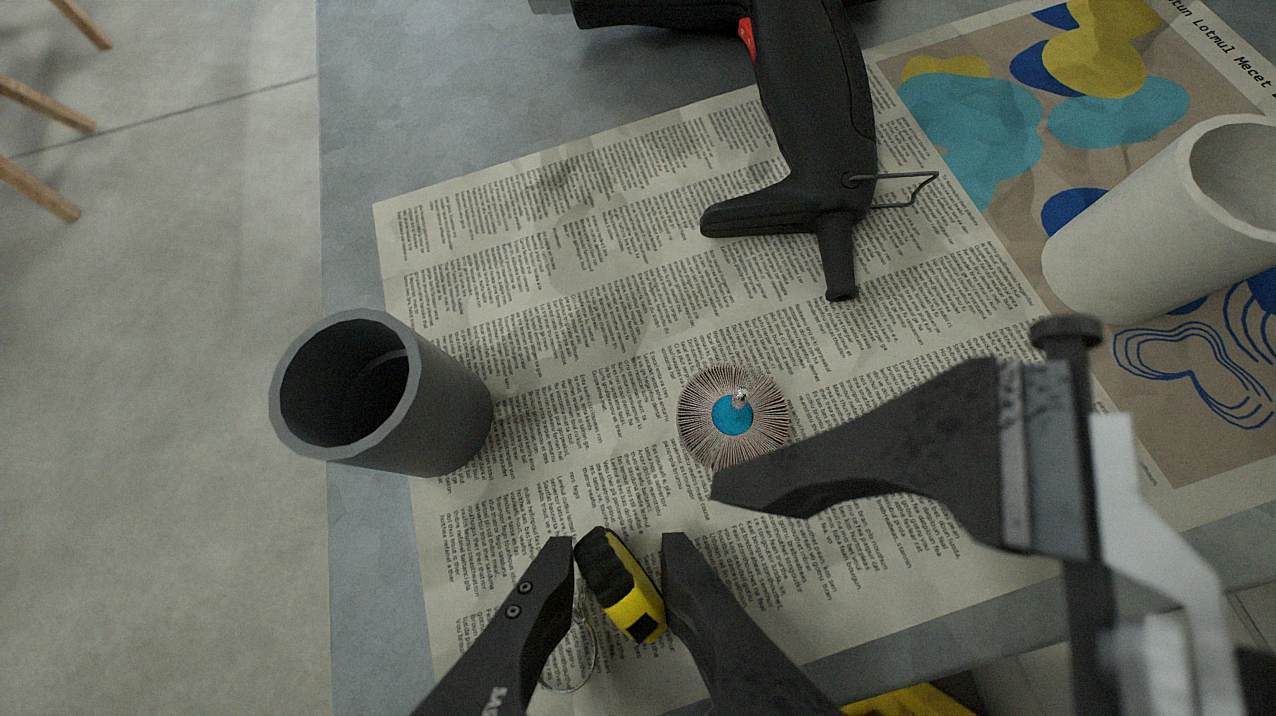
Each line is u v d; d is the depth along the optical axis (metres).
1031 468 0.100
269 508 1.143
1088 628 0.089
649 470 0.222
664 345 0.242
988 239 0.247
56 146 1.649
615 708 0.191
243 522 1.137
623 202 0.274
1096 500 0.095
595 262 0.262
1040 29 0.292
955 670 0.186
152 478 1.195
